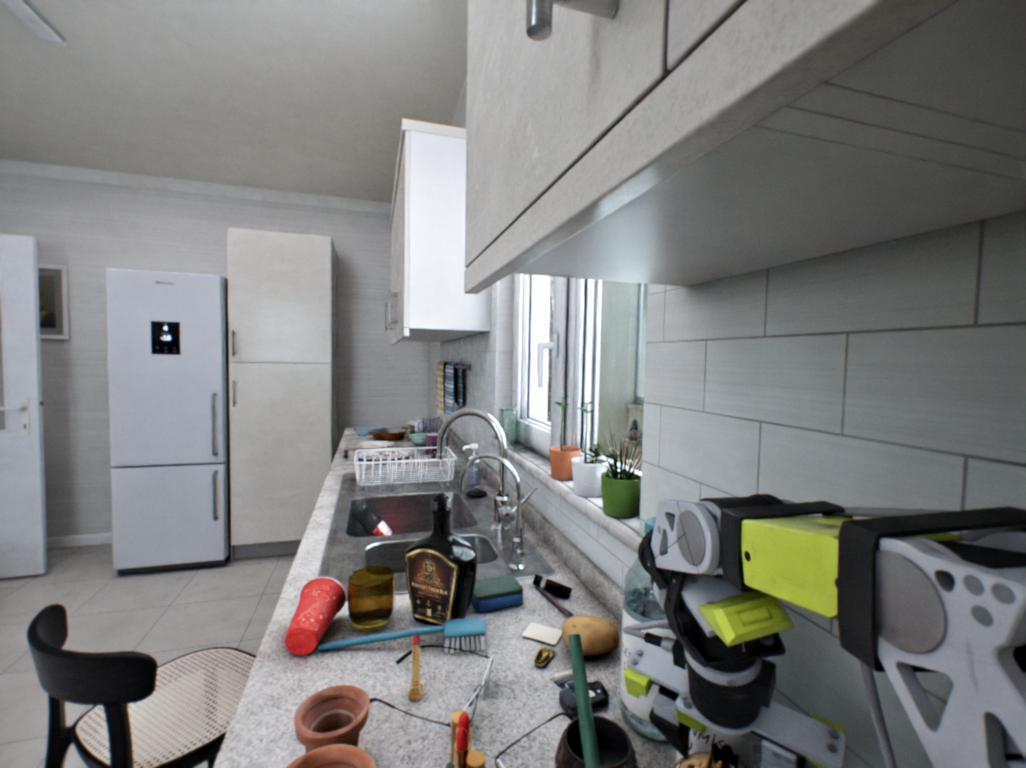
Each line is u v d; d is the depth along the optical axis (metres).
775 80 0.136
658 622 0.403
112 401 2.756
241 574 2.902
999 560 0.181
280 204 3.540
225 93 2.201
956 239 0.367
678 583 0.352
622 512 0.880
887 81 0.184
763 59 0.137
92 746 1.078
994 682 0.151
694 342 0.666
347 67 1.985
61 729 1.113
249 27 1.754
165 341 2.815
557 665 0.715
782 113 0.209
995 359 0.344
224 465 2.963
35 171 3.092
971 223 0.358
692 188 0.300
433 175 1.738
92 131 2.605
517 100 0.372
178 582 2.785
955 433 0.367
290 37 1.805
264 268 3.008
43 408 3.191
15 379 2.741
